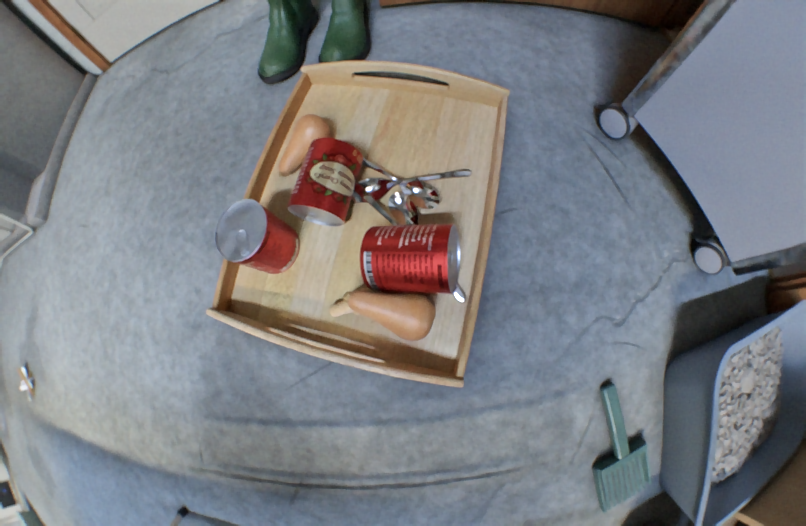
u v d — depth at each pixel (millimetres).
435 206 440
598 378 407
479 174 460
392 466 389
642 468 359
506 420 400
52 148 504
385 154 470
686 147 336
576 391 404
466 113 484
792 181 178
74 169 538
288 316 422
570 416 397
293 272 435
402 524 366
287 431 401
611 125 460
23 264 482
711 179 320
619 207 463
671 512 333
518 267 446
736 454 279
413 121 482
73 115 566
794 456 197
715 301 422
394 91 498
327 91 503
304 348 348
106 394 404
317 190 367
